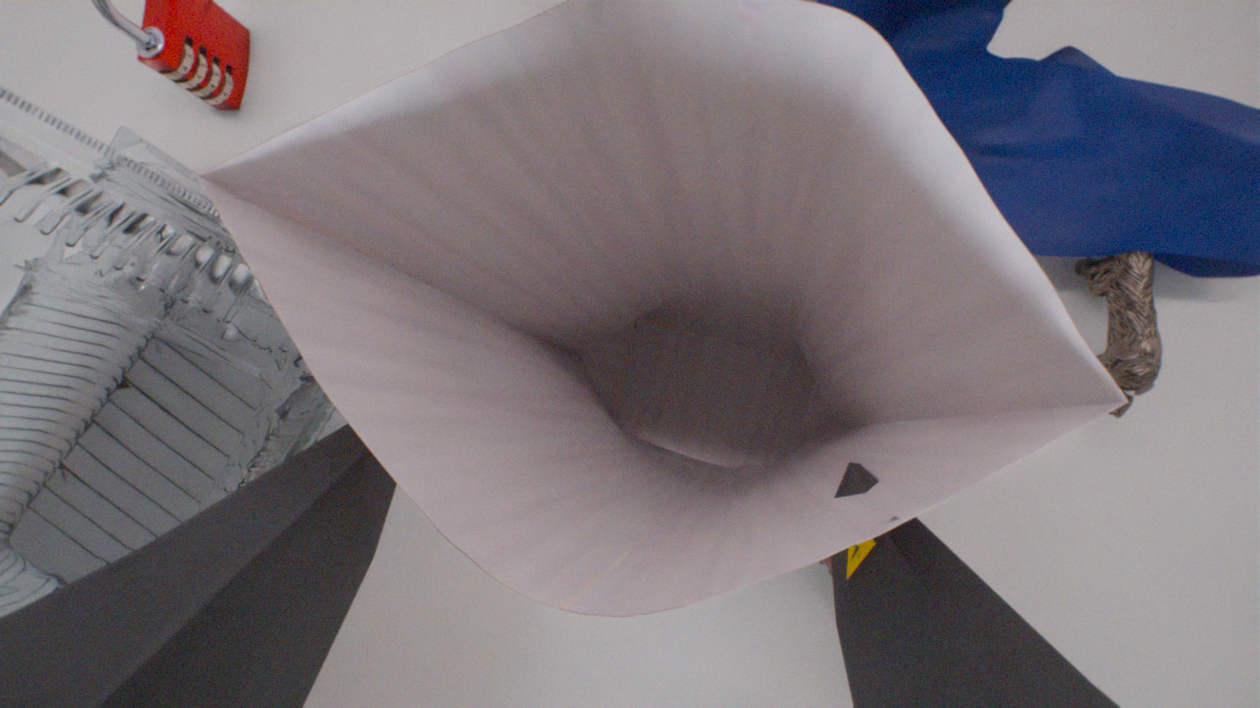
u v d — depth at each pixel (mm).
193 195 228
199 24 306
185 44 300
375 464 87
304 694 81
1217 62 255
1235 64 253
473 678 289
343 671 300
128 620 56
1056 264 259
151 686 54
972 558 256
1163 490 246
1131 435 249
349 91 325
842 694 260
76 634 54
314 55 330
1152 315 221
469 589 292
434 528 298
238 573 62
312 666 82
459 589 293
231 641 64
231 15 327
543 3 310
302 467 78
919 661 75
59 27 362
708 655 271
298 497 73
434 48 318
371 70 324
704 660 271
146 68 349
